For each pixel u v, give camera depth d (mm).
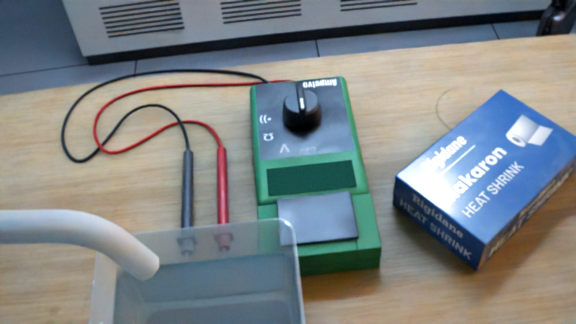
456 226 467
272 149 530
